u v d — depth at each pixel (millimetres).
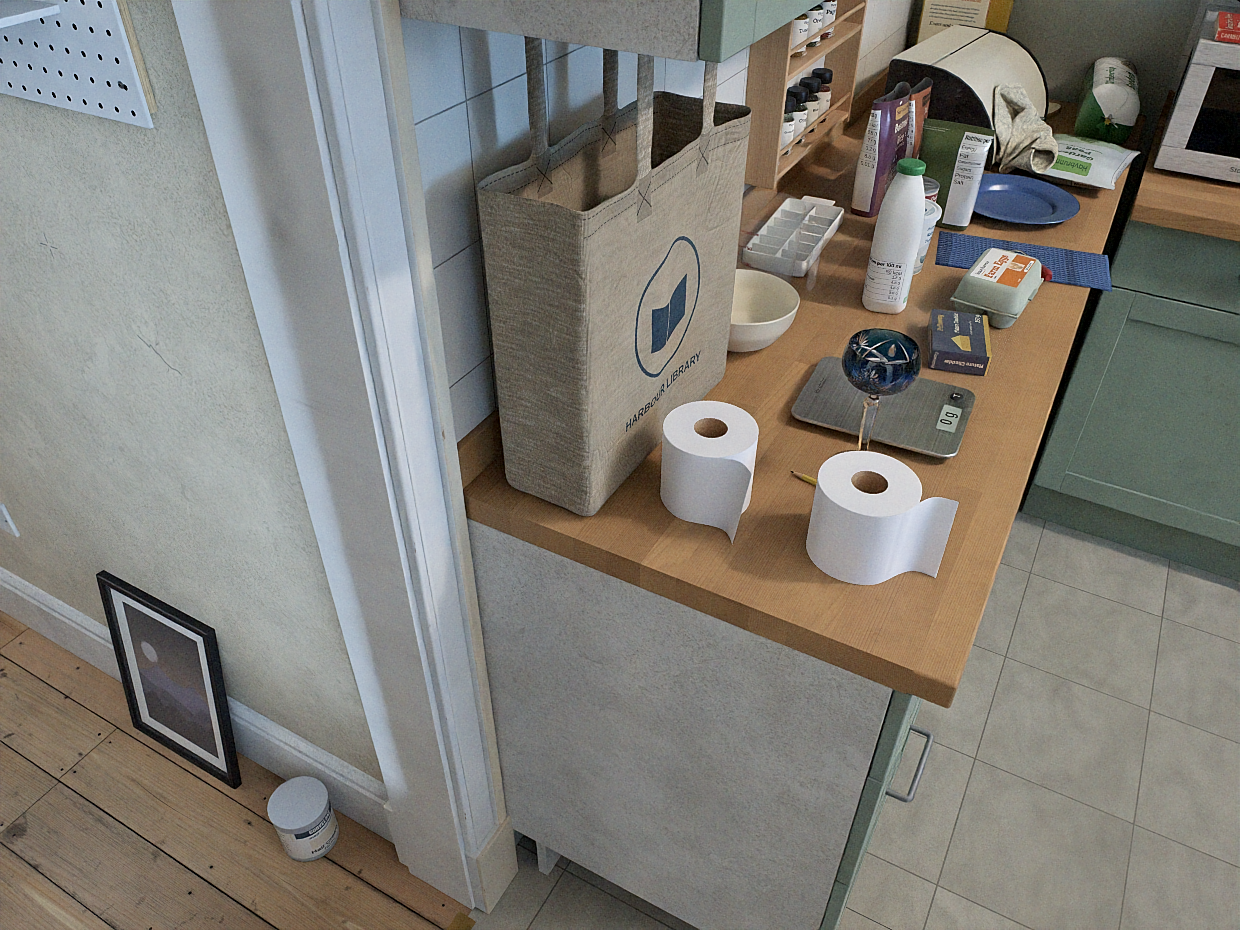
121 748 1908
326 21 735
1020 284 1418
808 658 996
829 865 1196
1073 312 1493
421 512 1079
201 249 1039
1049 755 1902
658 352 1093
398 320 933
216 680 1689
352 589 1202
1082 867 1715
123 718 1965
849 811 1111
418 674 1243
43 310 1302
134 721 1929
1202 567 2315
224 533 1411
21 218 1194
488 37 933
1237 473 2081
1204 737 1935
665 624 1084
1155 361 2035
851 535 983
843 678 986
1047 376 1347
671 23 684
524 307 964
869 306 1482
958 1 2271
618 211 910
